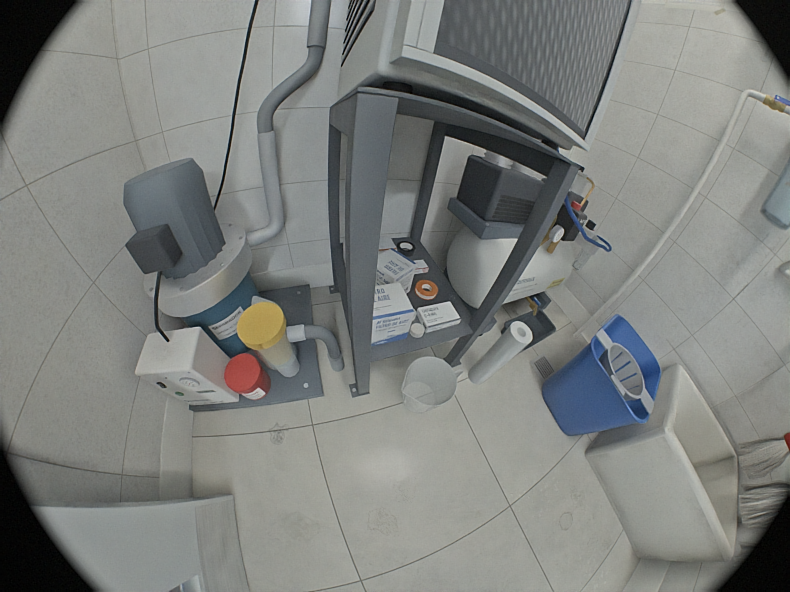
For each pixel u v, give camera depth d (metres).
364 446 0.412
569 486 0.335
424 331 0.456
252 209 0.471
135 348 0.214
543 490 0.339
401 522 0.288
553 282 0.665
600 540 0.189
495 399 0.547
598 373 0.363
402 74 0.105
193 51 0.140
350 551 0.222
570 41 0.077
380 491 0.338
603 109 0.130
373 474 0.365
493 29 0.074
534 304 0.667
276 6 0.152
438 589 0.167
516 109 0.144
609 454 0.323
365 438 0.428
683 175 0.285
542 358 0.673
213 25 0.123
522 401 0.545
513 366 0.639
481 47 0.084
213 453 0.289
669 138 0.284
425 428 0.468
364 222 0.173
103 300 0.149
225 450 0.307
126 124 0.138
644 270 0.502
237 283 0.359
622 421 0.286
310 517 0.261
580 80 0.108
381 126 0.119
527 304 0.885
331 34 0.242
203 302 0.291
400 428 0.460
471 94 0.127
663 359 0.423
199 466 0.251
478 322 0.452
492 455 0.422
